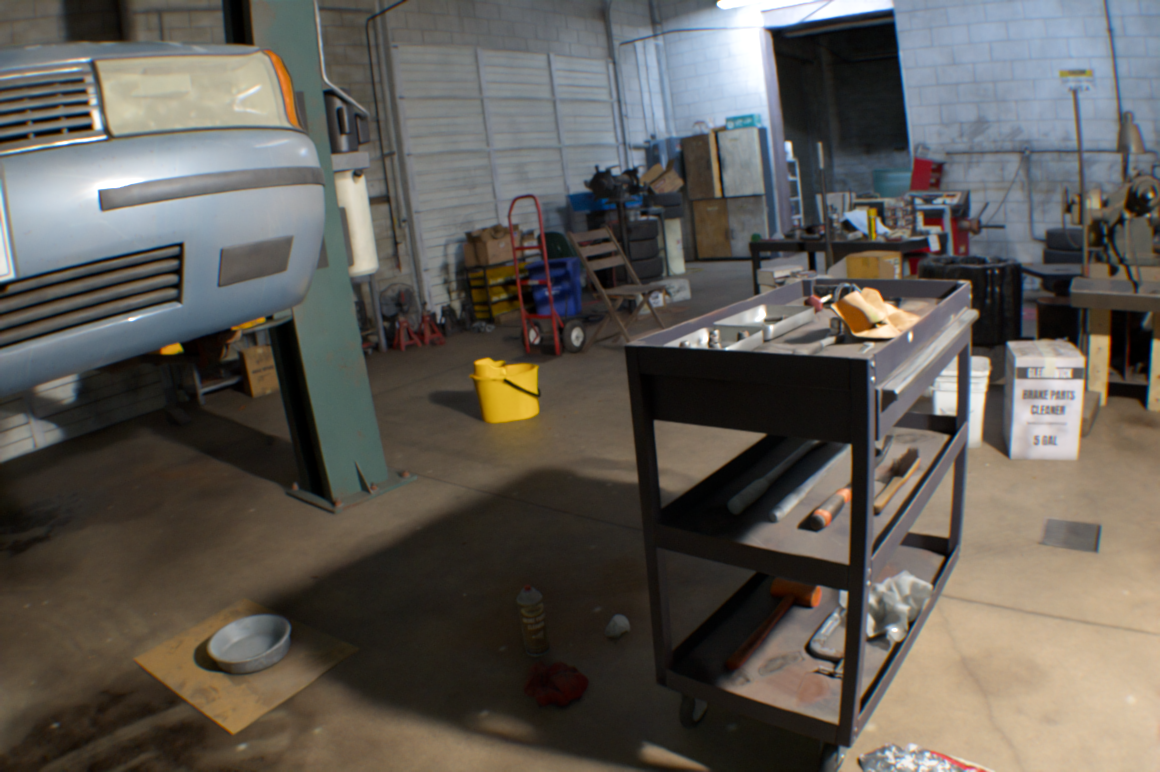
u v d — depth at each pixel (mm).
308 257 1311
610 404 4037
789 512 1401
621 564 2277
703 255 10749
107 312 952
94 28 4704
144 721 1648
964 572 1883
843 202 5393
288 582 2400
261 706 1707
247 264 1133
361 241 3090
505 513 2781
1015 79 5796
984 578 1830
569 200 8692
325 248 2894
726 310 1520
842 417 1062
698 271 9697
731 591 2025
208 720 1657
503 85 8124
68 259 854
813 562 1131
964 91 6188
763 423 1160
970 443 2717
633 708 1593
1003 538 2011
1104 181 5513
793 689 1364
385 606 2185
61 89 847
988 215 6433
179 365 5698
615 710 1595
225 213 1060
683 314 6546
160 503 3334
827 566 1115
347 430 3076
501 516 2758
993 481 2401
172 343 1092
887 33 13764
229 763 1493
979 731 1285
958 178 6529
